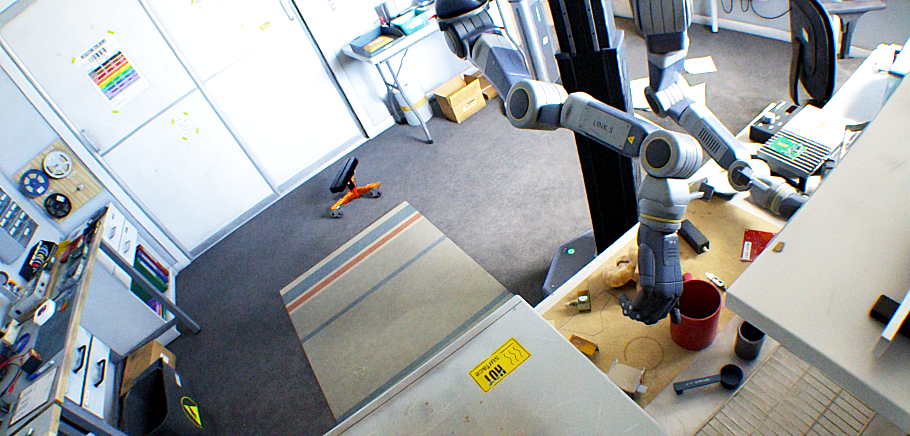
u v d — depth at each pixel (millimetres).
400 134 3361
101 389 1398
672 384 677
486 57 881
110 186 2681
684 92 959
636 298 589
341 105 3326
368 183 3023
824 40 1198
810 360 222
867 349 200
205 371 2290
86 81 2363
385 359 1920
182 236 3132
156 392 1889
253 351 2265
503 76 840
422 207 2605
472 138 2942
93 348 1496
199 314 2693
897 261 222
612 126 631
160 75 2581
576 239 1678
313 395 1920
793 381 564
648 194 582
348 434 554
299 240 2848
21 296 1690
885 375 186
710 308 703
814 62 1309
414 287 2167
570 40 1038
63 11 2120
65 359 1269
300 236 2877
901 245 227
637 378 679
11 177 2327
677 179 572
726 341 687
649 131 584
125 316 2385
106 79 2420
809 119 863
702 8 2896
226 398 2091
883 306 205
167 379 1823
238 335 2403
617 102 1106
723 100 2291
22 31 2043
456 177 2692
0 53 1999
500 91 852
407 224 2537
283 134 3213
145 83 2551
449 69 3548
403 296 2151
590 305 843
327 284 2425
